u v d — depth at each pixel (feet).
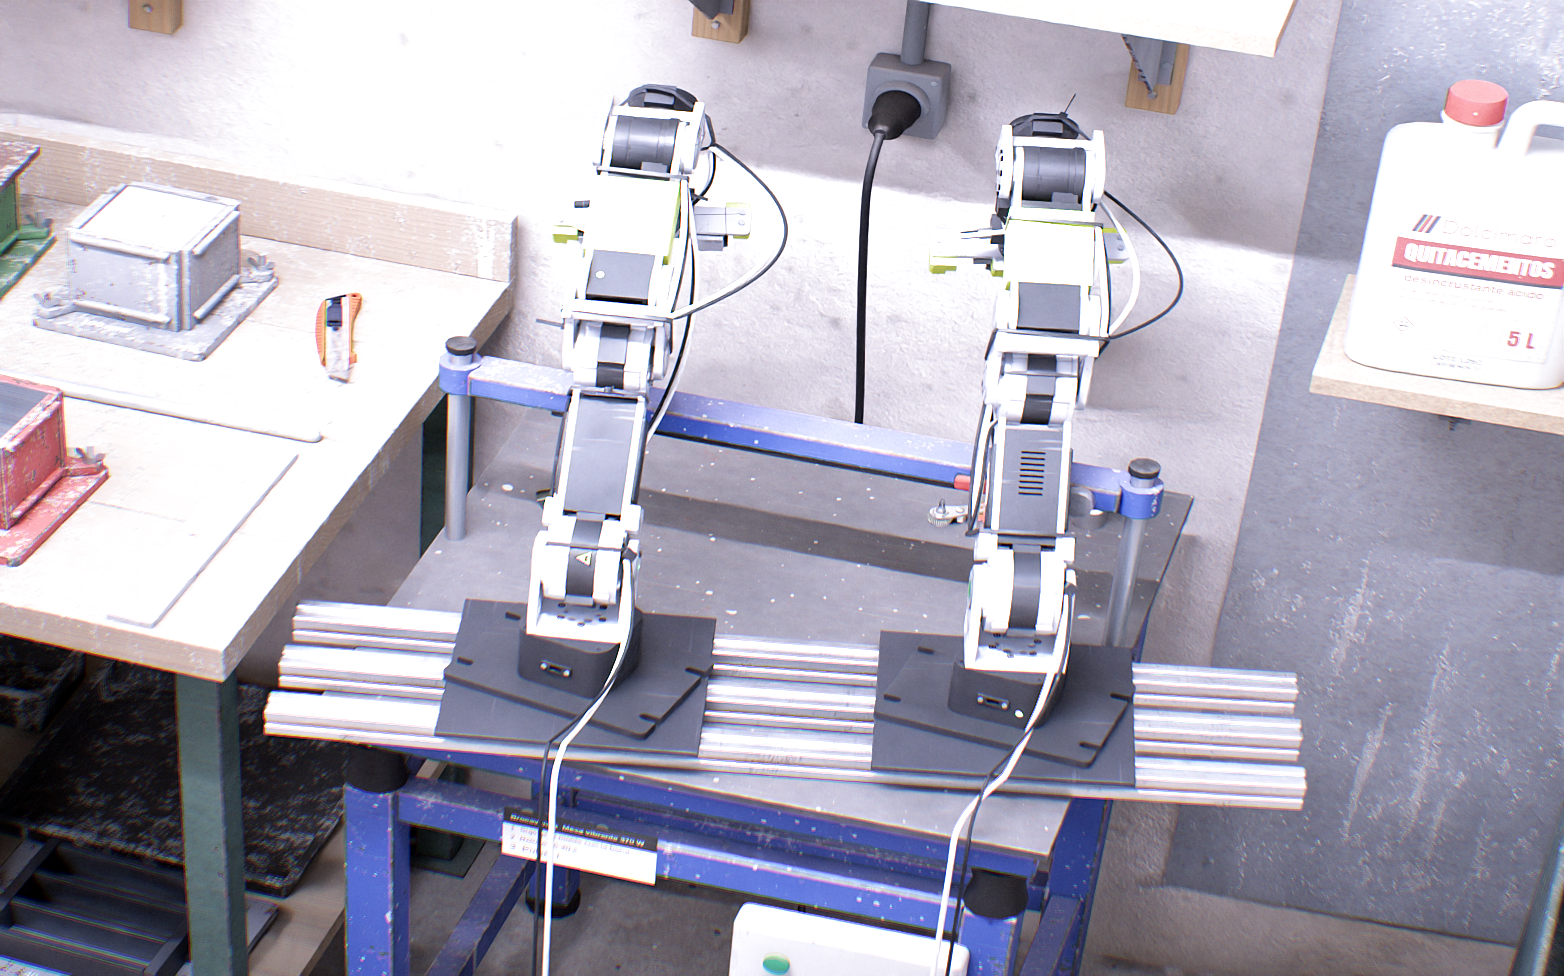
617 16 11.003
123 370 10.827
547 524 9.755
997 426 9.870
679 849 9.961
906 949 9.839
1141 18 9.523
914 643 10.188
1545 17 10.252
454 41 11.190
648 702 9.798
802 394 11.590
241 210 11.570
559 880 12.475
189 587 9.834
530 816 10.019
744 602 10.506
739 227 10.461
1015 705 9.766
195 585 9.845
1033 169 9.922
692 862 9.968
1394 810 11.920
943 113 10.860
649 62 11.063
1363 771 11.860
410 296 11.355
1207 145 10.757
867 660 10.129
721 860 9.938
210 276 11.038
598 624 9.772
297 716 9.706
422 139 11.414
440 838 12.742
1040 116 10.234
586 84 11.159
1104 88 10.737
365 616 10.165
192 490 10.270
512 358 11.790
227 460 10.426
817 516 10.945
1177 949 12.506
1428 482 11.187
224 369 10.878
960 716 9.842
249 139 11.575
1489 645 11.466
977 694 9.790
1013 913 9.777
